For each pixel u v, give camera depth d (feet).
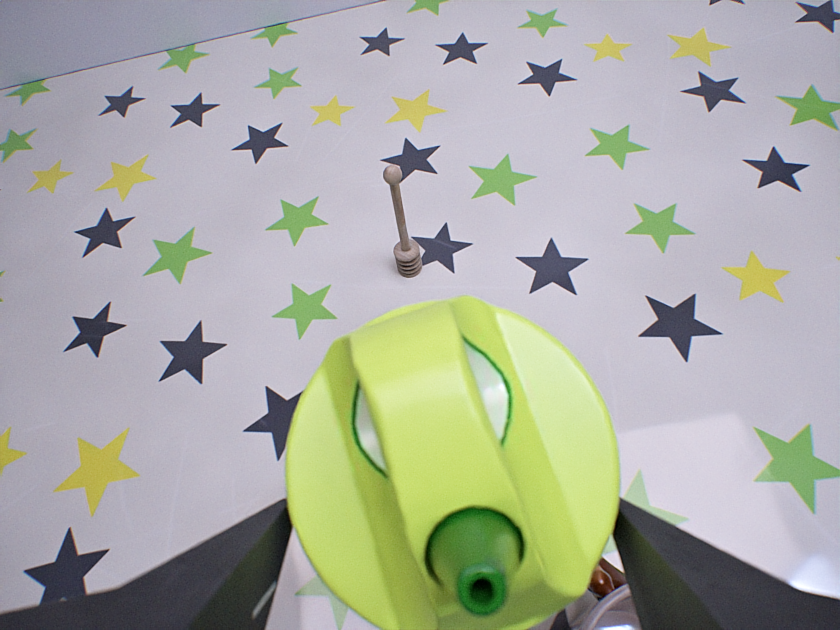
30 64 1.949
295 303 1.389
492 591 0.236
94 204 1.645
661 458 1.107
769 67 1.643
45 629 0.243
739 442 1.106
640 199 1.442
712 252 1.338
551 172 1.520
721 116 1.562
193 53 1.986
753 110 1.561
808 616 0.242
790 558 0.994
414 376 0.293
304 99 1.789
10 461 1.251
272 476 1.171
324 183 1.589
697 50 1.714
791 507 1.036
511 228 1.437
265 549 0.351
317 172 1.614
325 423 0.392
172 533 1.132
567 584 0.336
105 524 1.155
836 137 1.480
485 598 0.236
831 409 1.120
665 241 1.368
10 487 1.219
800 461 1.076
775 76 1.621
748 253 1.326
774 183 1.423
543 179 1.511
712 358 1.202
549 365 0.390
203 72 1.921
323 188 1.579
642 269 1.334
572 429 0.378
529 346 0.395
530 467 0.360
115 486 1.195
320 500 0.379
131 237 1.561
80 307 1.454
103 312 1.437
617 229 1.401
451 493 0.282
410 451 0.284
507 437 0.355
